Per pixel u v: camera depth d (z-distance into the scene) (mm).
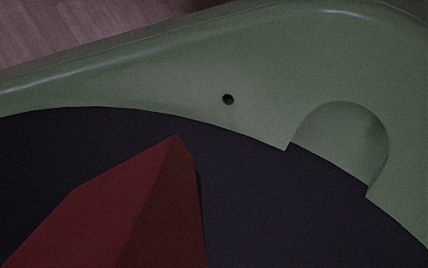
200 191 71
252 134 114
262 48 109
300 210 124
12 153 134
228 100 115
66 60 124
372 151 114
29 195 136
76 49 132
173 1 264
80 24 289
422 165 109
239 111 113
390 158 110
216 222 128
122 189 60
